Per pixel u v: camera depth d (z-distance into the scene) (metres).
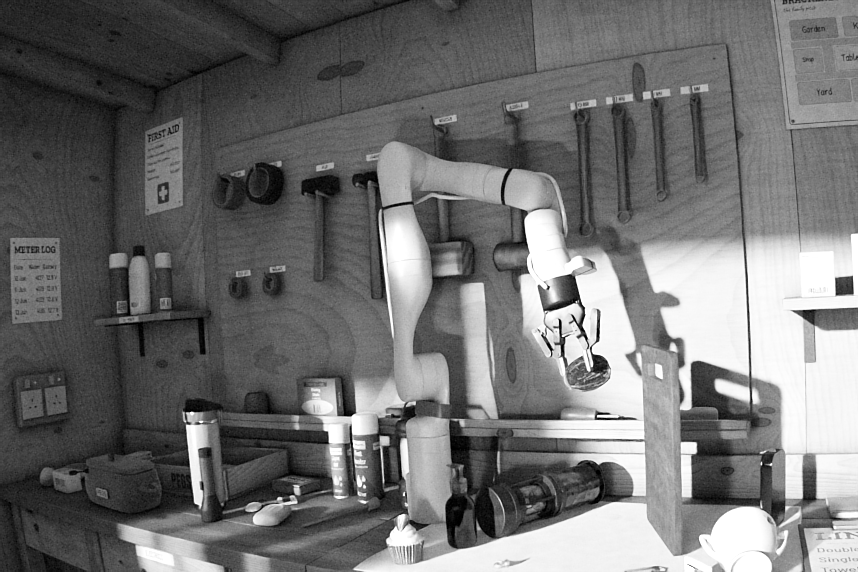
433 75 1.701
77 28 1.621
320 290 1.863
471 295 1.680
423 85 1.714
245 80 1.960
